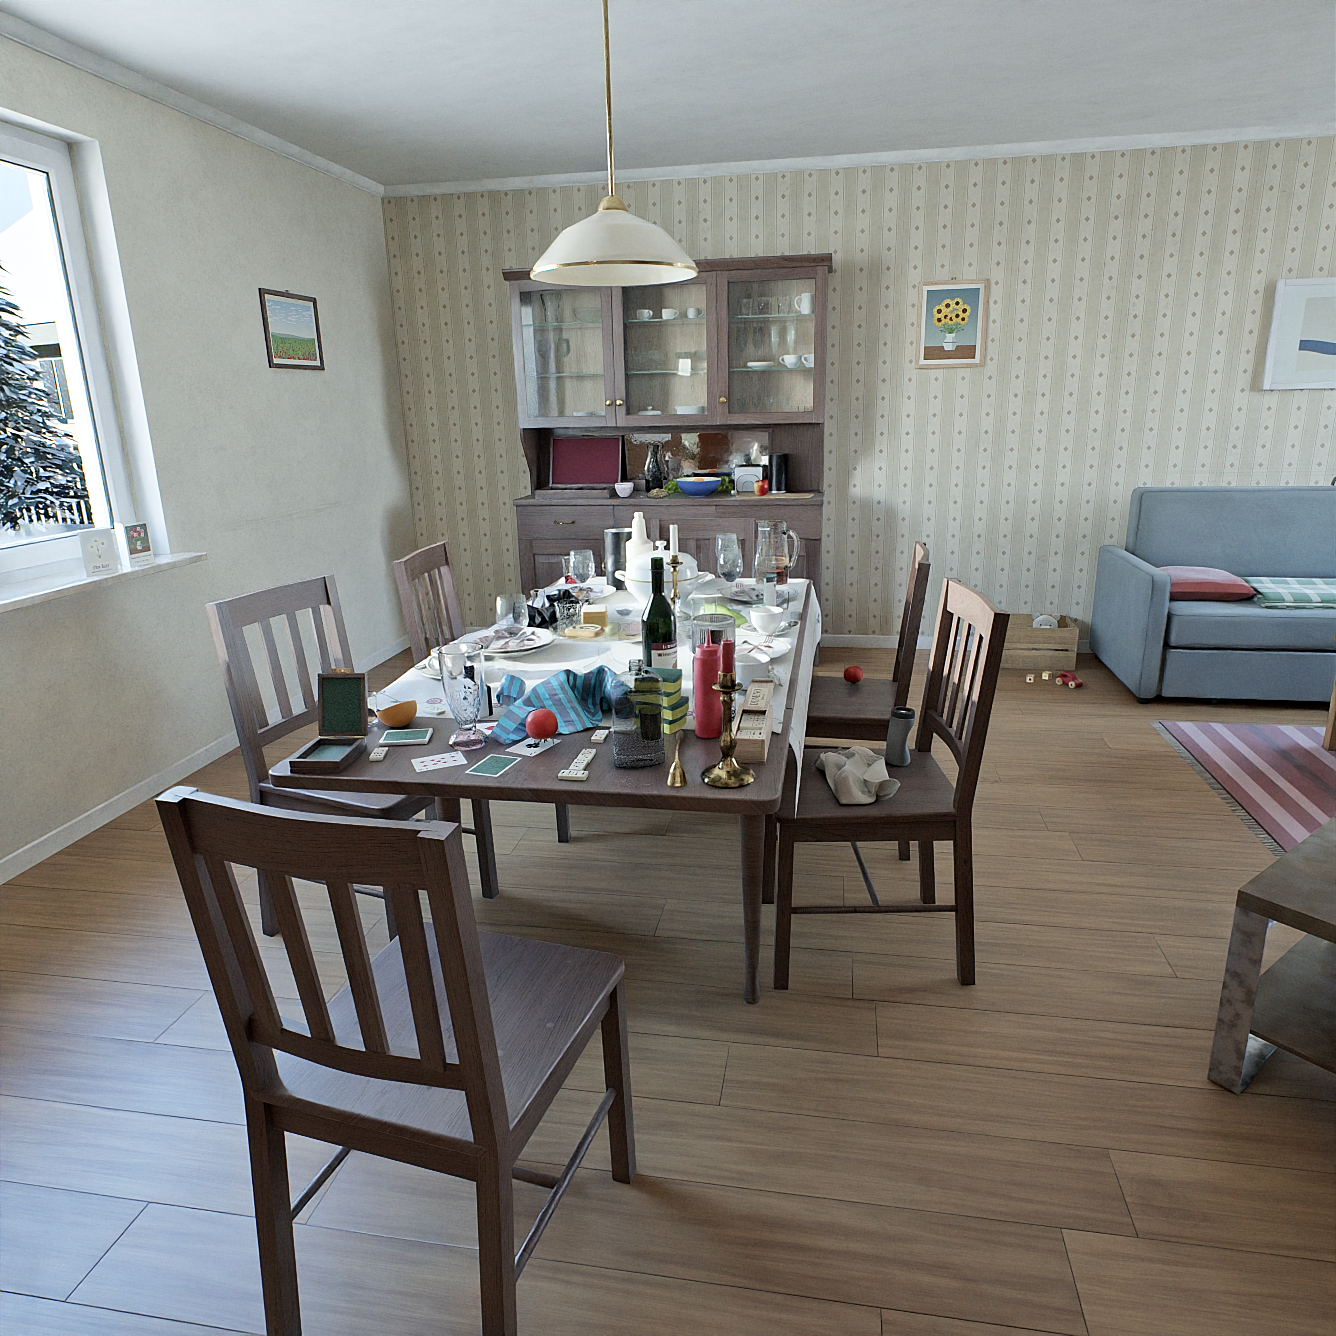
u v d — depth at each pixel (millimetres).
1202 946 2344
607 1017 1575
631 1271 1506
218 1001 1242
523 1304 1455
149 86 3250
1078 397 4646
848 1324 1412
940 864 2781
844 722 2729
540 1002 1461
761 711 1759
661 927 2484
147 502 3429
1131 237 4414
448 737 1758
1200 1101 1836
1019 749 3658
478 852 2617
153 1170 1728
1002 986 2205
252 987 1210
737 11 2792
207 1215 1629
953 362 4696
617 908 2582
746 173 4617
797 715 1920
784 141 4230
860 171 4537
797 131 4075
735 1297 1459
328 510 4543
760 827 2028
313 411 4391
